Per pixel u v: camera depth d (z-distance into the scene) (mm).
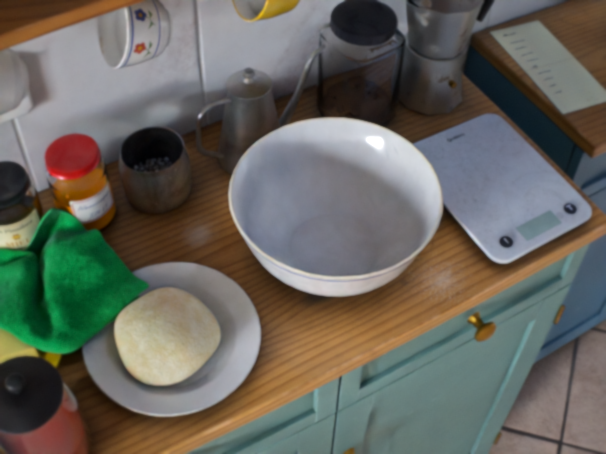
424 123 1148
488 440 1573
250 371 893
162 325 857
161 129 1027
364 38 999
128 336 865
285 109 1075
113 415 853
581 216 1023
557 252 1010
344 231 1015
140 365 858
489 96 1331
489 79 1312
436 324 958
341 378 972
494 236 999
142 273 951
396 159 989
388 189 1008
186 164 1010
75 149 943
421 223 952
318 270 977
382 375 1039
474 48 1315
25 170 920
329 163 1024
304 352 911
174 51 1018
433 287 970
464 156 1084
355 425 1109
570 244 1017
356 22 1016
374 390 1053
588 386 1847
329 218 1028
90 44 940
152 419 852
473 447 1573
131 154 1045
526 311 1153
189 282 949
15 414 712
